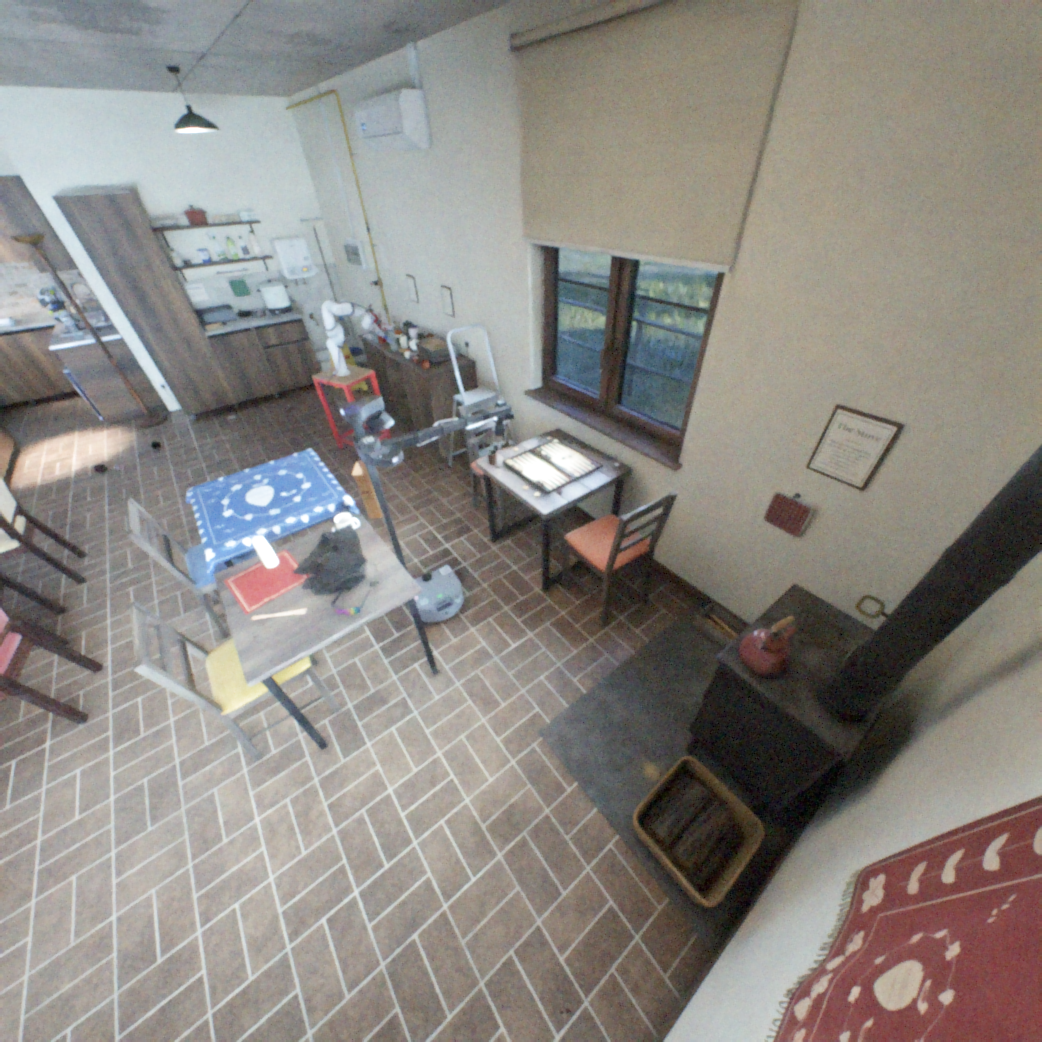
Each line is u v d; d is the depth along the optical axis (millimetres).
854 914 821
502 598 2848
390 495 3777
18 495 3933
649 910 1647
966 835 674
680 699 2279
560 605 2790
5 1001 1509
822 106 1367
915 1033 483
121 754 2144
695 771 1940
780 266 1644
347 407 1880
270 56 2883
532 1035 1419
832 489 1844
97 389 4784
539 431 3441
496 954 1566
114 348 4700
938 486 1548
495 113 2418
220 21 2187
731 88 1518
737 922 1561
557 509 2424
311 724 2014
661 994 1481
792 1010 738
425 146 2950
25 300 5316
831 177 1421
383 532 3396
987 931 497
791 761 1537
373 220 4158
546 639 2594
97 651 2615
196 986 1525
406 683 2398
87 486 4017
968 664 1443
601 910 1651
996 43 1073
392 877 1744
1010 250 1193
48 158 3799
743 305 1810
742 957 1278
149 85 3671
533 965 1542
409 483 3912
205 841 1855
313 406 5244
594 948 1571
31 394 5362
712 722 1817
